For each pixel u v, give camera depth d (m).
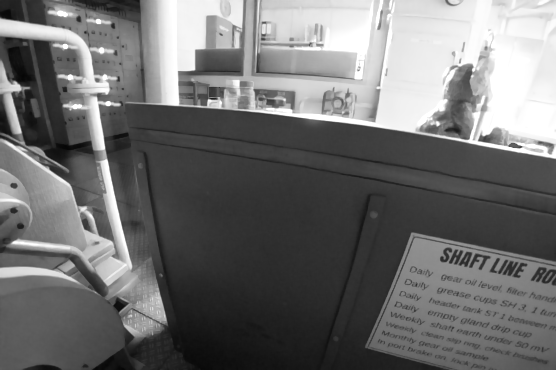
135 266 1.250
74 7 2.714
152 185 0.516
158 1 0.530
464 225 0.327
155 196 0.525
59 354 0.469
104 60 3.300
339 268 0.428
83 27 2.891
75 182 2.180
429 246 0.355
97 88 0.836
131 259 1.296
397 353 0.453
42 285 0.431
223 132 0.409
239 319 0.583
